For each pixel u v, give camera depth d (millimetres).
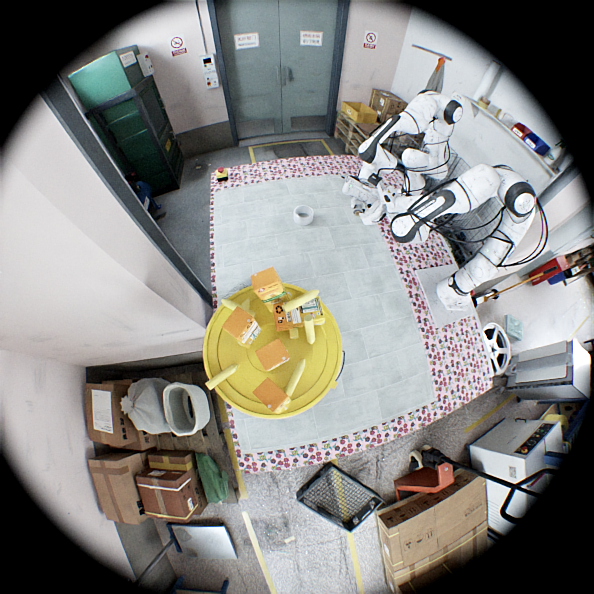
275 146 2798
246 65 1739
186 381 1547
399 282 955
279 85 2109
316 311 466
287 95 2283
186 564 955
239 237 1055
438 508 900
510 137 939
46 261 268
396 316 897
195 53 1352
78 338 671
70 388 994
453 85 1180
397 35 1256
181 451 1303
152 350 1072
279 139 2880
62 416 836
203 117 2243
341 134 2757
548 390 946
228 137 2677
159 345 1001
